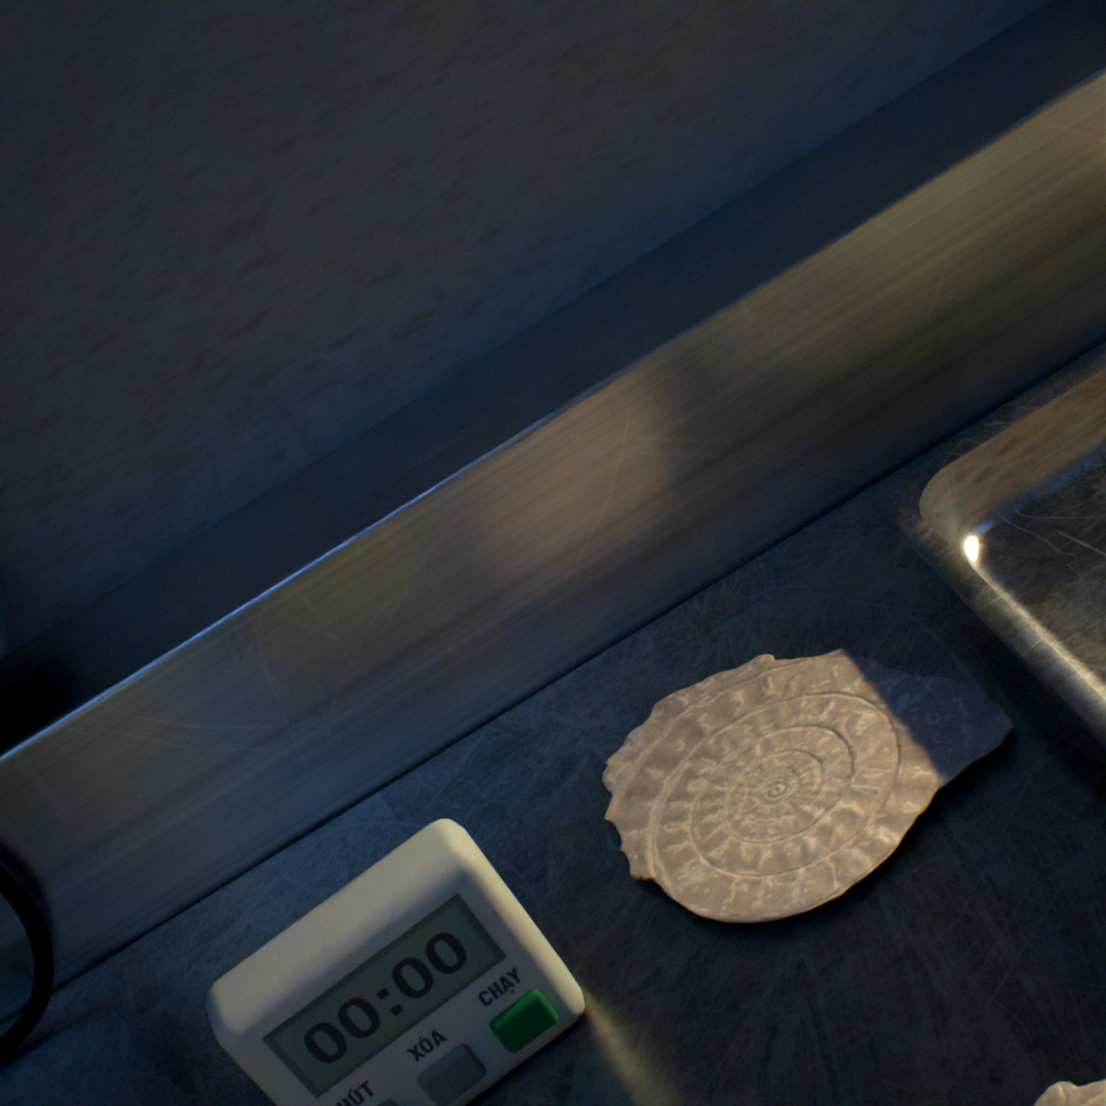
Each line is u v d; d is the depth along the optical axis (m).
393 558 0.529
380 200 0.545
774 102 0.562
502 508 0.530
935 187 0.517
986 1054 0.378
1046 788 0.426
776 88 0.560
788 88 0.561
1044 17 0.558
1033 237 0.533
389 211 0.548
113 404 0.554
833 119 0.570
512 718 0.556
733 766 0.480
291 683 0.540
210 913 0.556
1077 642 0.457
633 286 0.557
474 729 0.563
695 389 0.528
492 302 0.569
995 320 0.543
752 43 0.552
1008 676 0.462
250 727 0.543
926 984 0.400
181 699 0.533
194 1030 0.516
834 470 0.553
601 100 0.548
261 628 0.529
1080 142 0.522
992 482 0.505
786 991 0.418
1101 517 0.489
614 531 0.543
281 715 0.544
